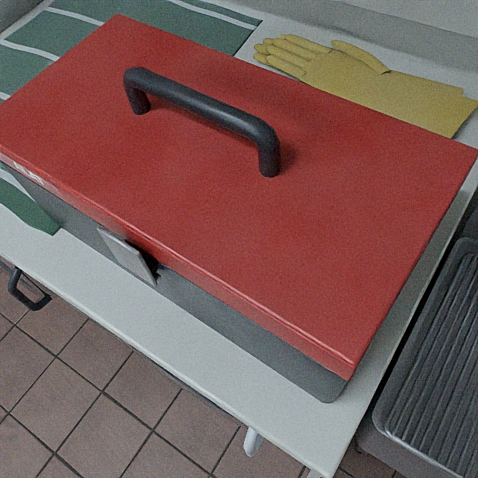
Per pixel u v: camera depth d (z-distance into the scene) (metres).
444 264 0.962
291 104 0.399
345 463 1.191
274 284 0.309
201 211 0.347
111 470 1.237
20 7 0.810
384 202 0.336
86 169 0.382
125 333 0.477
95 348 1.428
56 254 0.538
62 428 1.309
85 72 0.451
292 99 0.403
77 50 0.472
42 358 1.429
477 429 0.994
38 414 1.337
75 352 1.428
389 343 0.444
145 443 1.267
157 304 0.491
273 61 0.661
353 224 0.328
